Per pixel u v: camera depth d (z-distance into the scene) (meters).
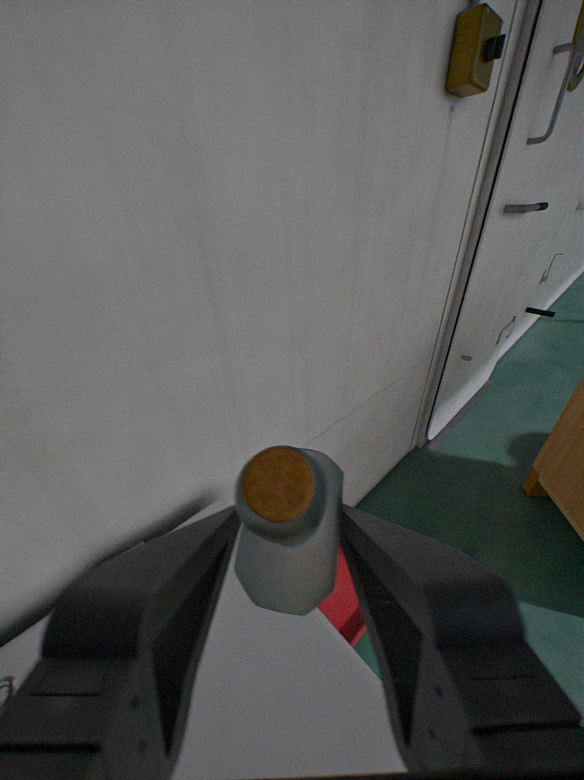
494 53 0.548
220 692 0.317
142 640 0.056
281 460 0.077
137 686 0.055
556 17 0.715
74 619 0.056
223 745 0.284
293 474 0.075
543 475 1.106
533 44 0.692
